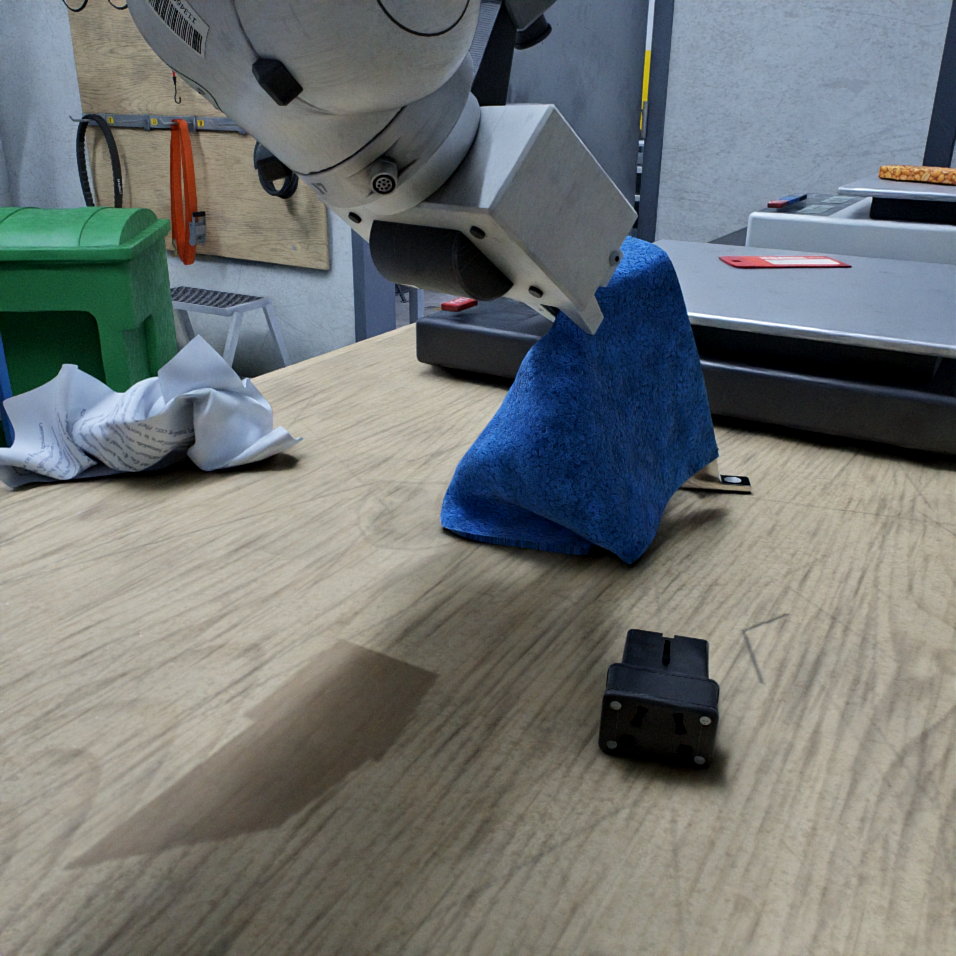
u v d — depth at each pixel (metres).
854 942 0.248
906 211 0.924
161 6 0.281
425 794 0.298
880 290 0.690
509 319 0.722
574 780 0.305
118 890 0.262
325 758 0.314
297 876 0.267
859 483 0.541
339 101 0.275
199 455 0.536
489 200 0.323
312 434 0.609
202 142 3.212
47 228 2.184
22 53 3.574
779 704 0.344
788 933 0.250
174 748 0.318
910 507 0.510
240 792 0.298
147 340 2.457
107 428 0.523
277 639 0.382
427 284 0.380
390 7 0.249
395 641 0.381
